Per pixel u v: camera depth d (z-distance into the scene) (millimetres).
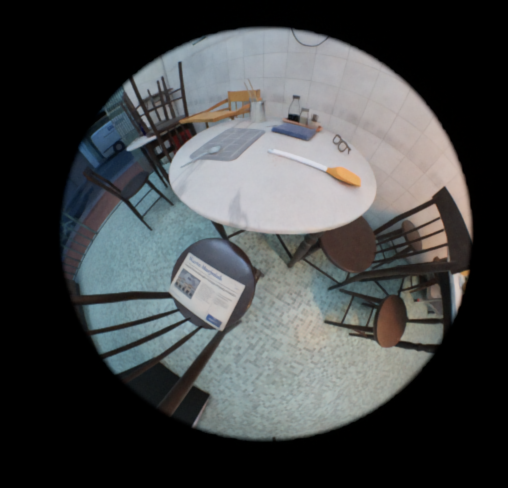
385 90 213
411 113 204
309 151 313
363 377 432
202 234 997
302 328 695
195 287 403
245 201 214
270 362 580
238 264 460
